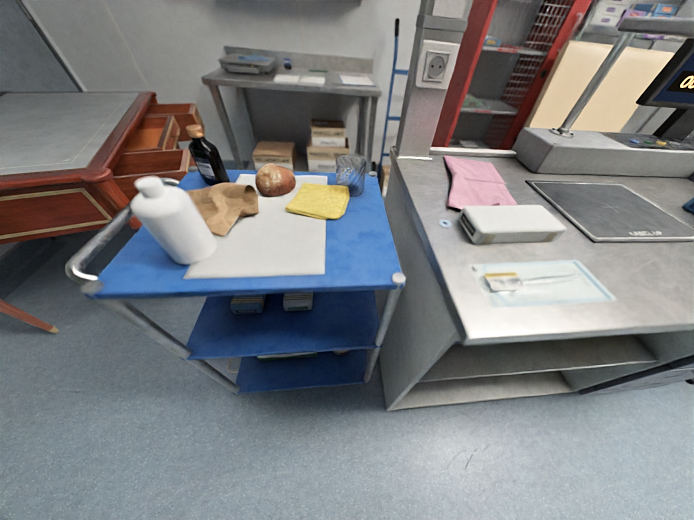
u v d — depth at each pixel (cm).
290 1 150.0
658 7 142.7
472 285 38.0
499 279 38.1
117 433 89.2
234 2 148.1
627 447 99.0
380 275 44.5
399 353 71.8
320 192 60.8
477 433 98.2
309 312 71.7
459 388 98.9
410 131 64.7
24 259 136.8
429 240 44.9
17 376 99.2
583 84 140.7
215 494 80.3
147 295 38.8
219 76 137.3
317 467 87.0
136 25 151.5
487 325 33.1
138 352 109.4
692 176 74.6
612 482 90.8
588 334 35.4
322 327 68.6
